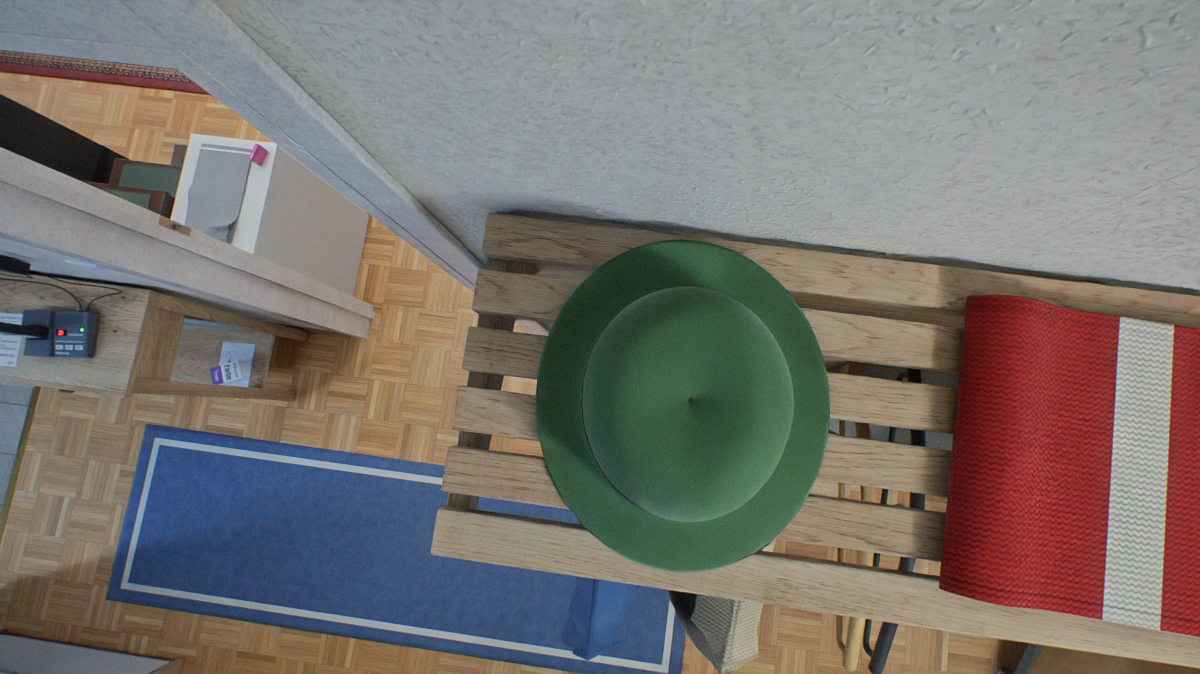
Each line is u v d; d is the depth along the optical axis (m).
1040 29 0.248
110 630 2.273
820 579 0.506
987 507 0.479
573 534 0.518
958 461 0.498
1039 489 0.485
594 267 0.553
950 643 2.169
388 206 0.576
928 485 0.513
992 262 0.540
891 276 0.539
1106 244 0.464
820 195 0.444
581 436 0.523
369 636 2.233
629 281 0.536
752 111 0.341
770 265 0.544
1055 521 0.485
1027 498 0.480
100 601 2.289
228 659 2.245
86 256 1.179
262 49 0.341
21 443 2.378
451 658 2.219
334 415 2.355
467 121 0.401
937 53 0.271
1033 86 0.285
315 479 2.318
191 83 2.556
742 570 0.509
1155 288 0.552
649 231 0.552
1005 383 0.489
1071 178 0.369
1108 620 0.475
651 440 0.412
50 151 1.892
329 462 2.325
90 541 2.320
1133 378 0.500
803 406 0.522
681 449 0.412
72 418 2.388
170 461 2.346
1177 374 0.499
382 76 0.357
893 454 0.518
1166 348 0.502
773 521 0.511
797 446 0.518
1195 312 0.525
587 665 2.195
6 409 2.401
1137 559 0.481
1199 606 0.475
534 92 0.352
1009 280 0.535
